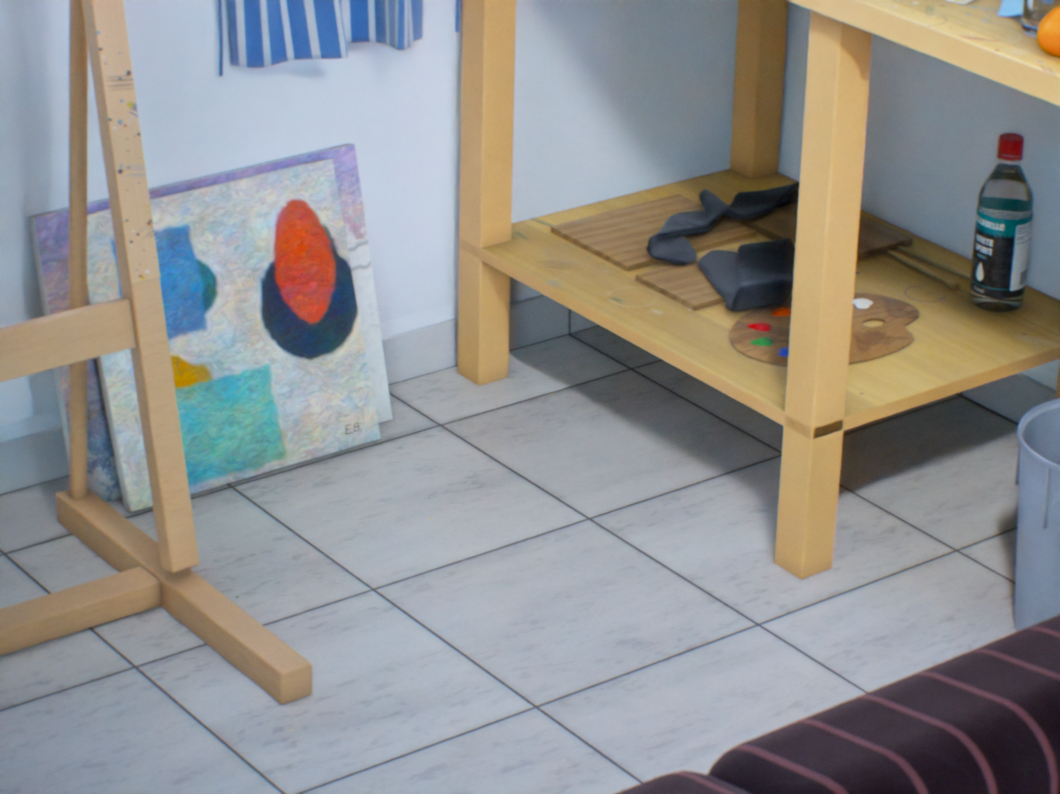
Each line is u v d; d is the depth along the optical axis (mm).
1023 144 3812
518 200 4180
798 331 3521
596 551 3697
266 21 3744
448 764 3224
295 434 3893
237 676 3388
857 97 3381
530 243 4076
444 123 4044
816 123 3398
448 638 3483
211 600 3464
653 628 3517
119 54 3330
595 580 3626
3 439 3781
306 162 3896
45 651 3429
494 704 3345
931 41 3158
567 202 4240
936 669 1865
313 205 3886
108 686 3359
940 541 3742
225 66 3782
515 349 4272
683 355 3733
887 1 3236
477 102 3974
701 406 4105
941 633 3520
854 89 3373
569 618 3535
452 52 4006
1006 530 3774
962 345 3783
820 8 3296
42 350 3341
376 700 3347
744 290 3842
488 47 3932
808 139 3417
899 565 3679
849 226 3453
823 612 3563
